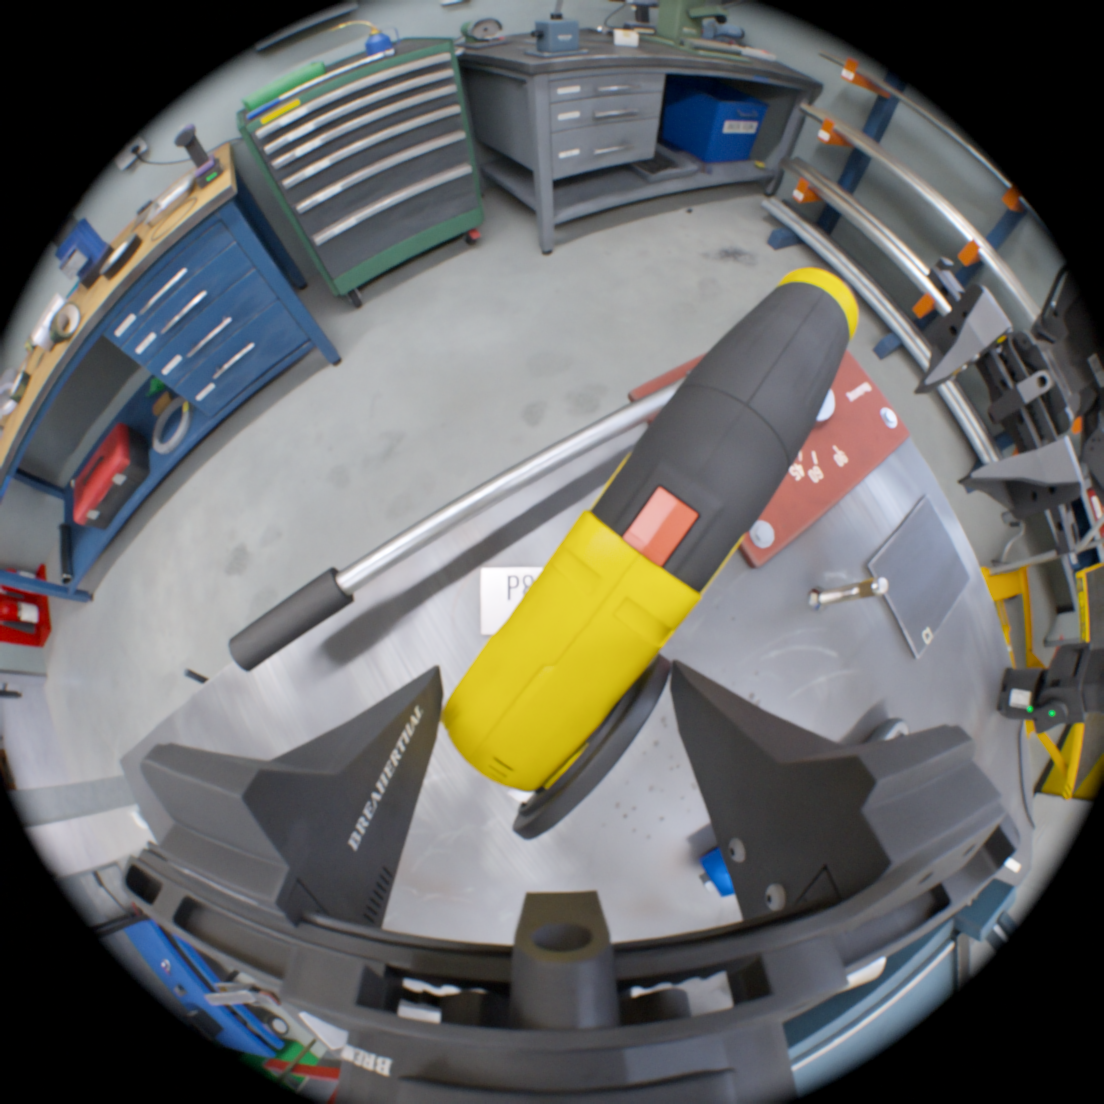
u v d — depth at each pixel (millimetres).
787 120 1065
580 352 1325
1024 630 1081
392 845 81
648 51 620
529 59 584
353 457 1276
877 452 332
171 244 527
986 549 1159
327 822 60
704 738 96
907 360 1326
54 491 1068
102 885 636
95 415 1108
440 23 566
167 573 1225
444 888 283
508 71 669
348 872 62
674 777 298
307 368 1359
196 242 593
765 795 69
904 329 1201
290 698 316
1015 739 274
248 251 736
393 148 822
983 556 1154
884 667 306
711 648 317
